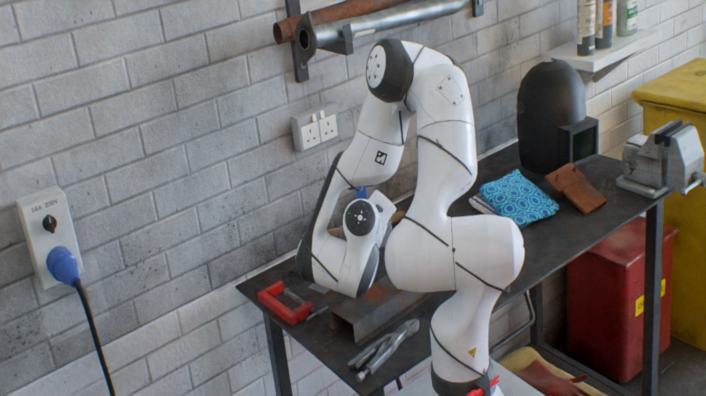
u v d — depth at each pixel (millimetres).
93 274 1877
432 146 1318
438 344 1335
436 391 1385
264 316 2116
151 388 2044
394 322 1831
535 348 2901
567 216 2173
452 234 1278
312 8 2109
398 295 1849
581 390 2568
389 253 1303
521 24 2655
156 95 1880
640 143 2226
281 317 1926
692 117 2805
